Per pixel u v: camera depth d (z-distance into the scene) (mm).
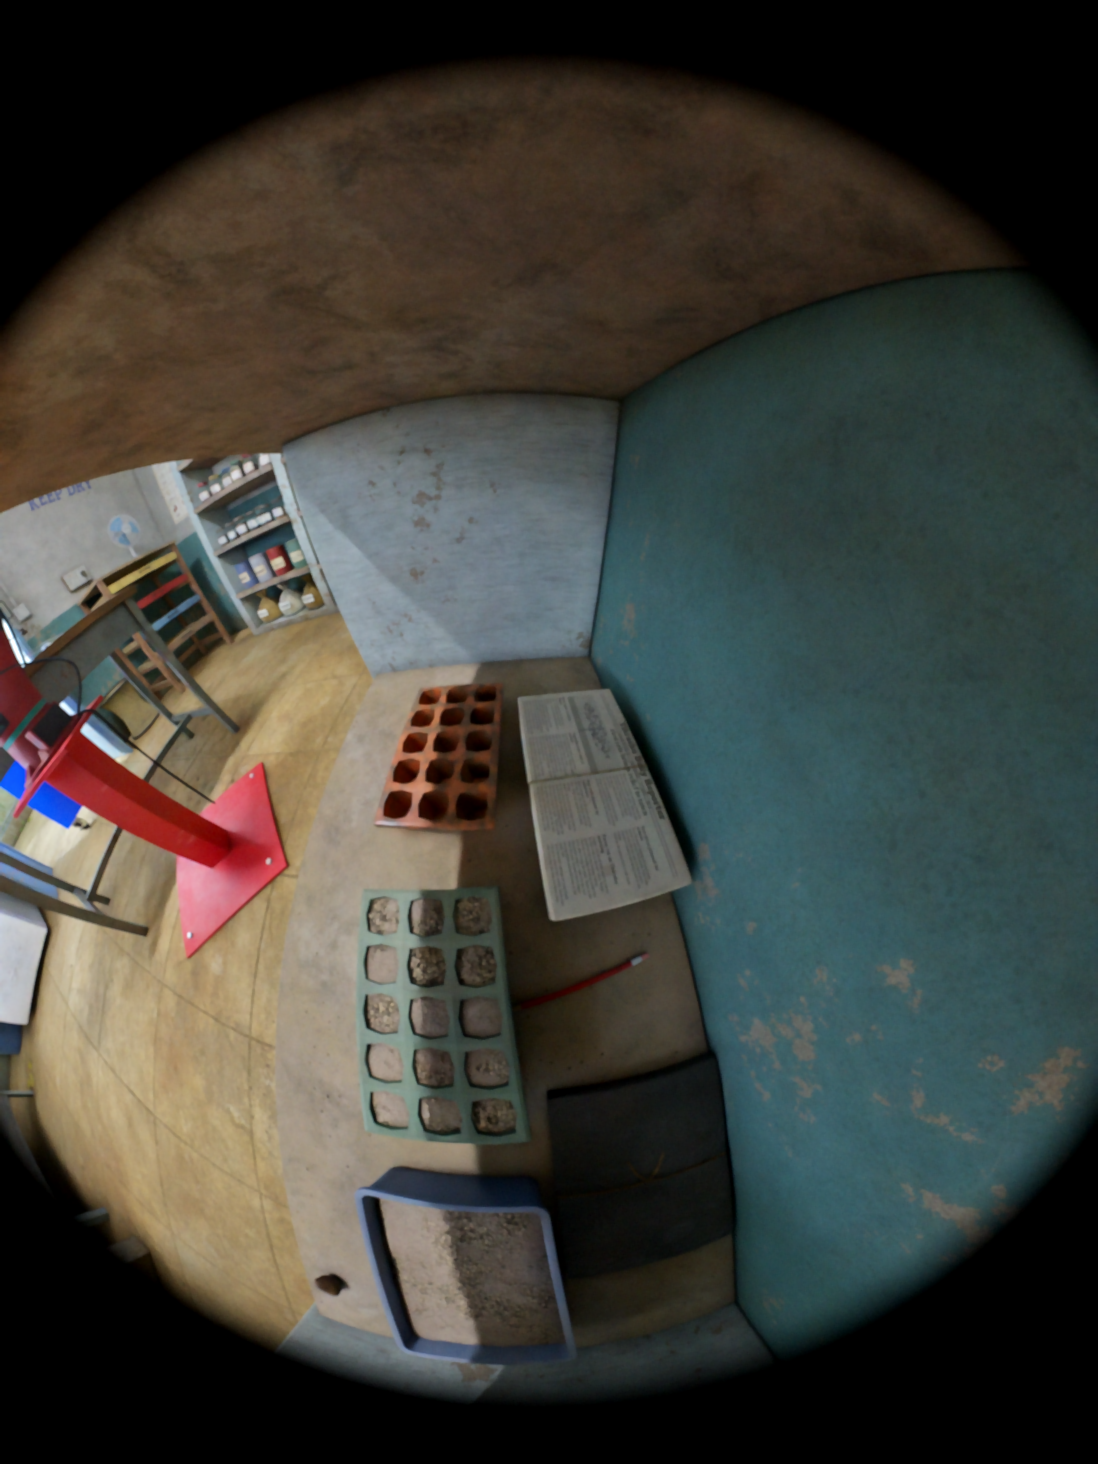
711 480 152
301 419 143
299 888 257
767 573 133
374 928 212
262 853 484
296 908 238
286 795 625
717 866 209
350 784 377
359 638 497
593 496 351
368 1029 140
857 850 84
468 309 58
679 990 206
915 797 56
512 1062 137
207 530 779
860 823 84
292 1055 111
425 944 207
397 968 189
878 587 65
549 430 264
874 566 63
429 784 333
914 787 57
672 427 167
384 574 406
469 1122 91
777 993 108
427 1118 89
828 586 92
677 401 143
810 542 94
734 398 91
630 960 232
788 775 138
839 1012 59
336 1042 141
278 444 176
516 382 188
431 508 336
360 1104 96
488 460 292
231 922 348
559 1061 161
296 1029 136
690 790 260
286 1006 151
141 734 716
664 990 208
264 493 931
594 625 564
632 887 220
